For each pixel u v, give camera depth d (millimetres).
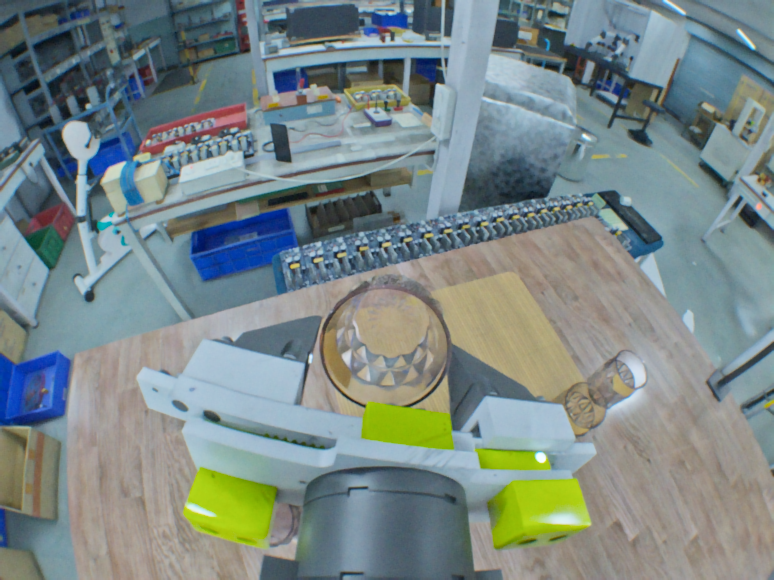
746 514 304
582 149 2351
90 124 1198
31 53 1392
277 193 1676
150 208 1017
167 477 387
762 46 1932
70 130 1164
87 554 277
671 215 2462
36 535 746
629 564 311
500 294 620
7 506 693
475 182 1769
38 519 803
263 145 1247
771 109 2377
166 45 4837
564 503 90
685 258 2092
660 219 2393
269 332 146
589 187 2573
